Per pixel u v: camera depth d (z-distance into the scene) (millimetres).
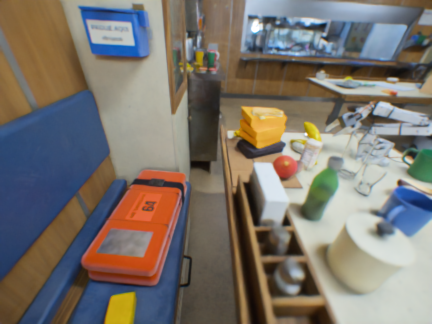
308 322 280
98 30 562
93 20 549
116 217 638
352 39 5372
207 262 1073
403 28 3694
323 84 1947
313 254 379
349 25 5120
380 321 292
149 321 503
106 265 516
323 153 728
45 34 558
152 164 975
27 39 504
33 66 523
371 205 504
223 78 1302
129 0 612
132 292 516
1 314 457
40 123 498
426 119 529
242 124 659
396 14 3325
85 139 683
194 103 1391
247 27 11285
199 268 1044
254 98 4034
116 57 701
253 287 297
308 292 305
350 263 312
